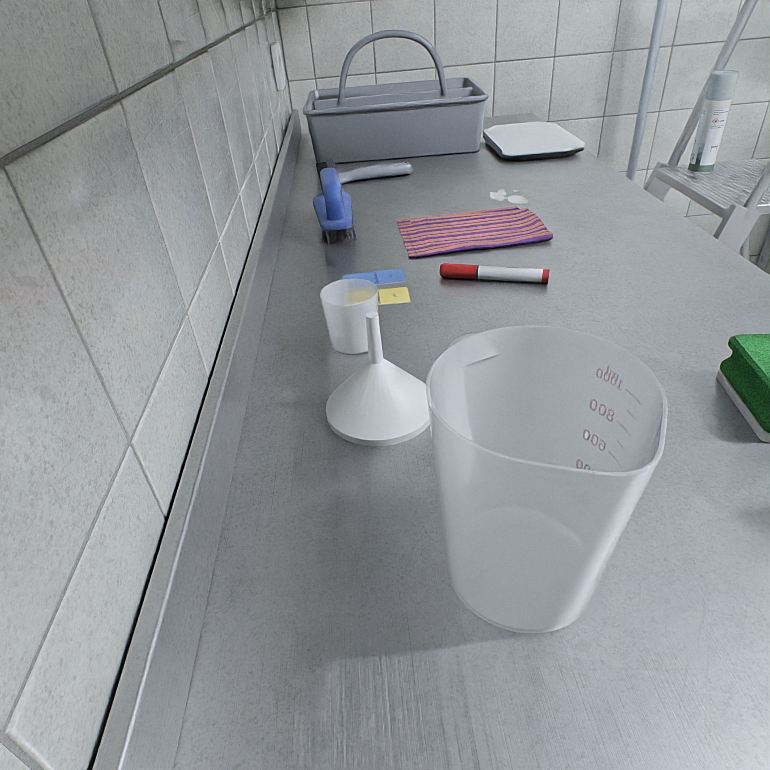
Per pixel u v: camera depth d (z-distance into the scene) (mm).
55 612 233
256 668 328
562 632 332
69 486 250
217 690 319
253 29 926
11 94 236
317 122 1139
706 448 445
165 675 289
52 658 226
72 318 270
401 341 606
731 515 391
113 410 300
